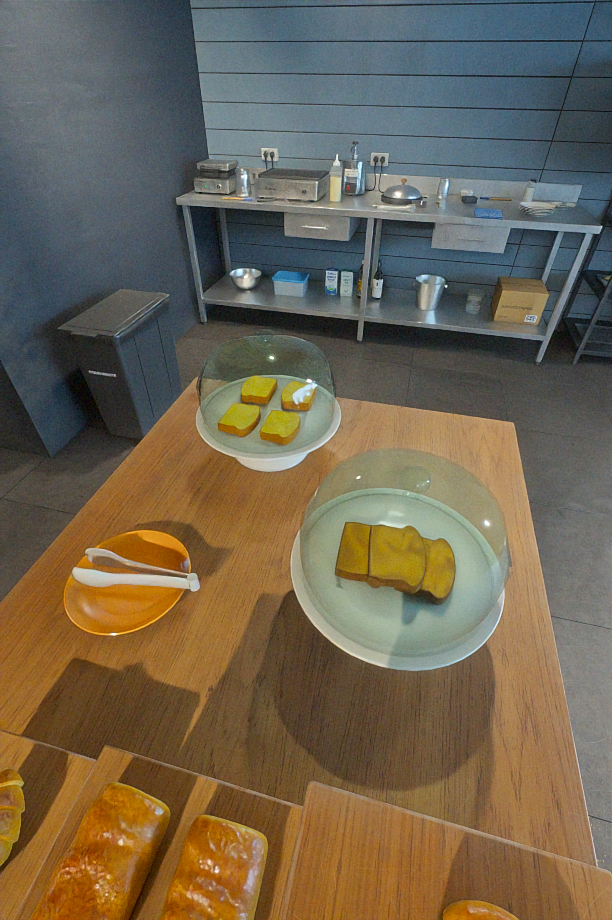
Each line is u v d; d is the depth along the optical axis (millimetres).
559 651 1497
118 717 522
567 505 2020
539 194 2915
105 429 2419
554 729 518
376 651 496
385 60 2680
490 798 467
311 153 3088
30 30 1741
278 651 585
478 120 2758
